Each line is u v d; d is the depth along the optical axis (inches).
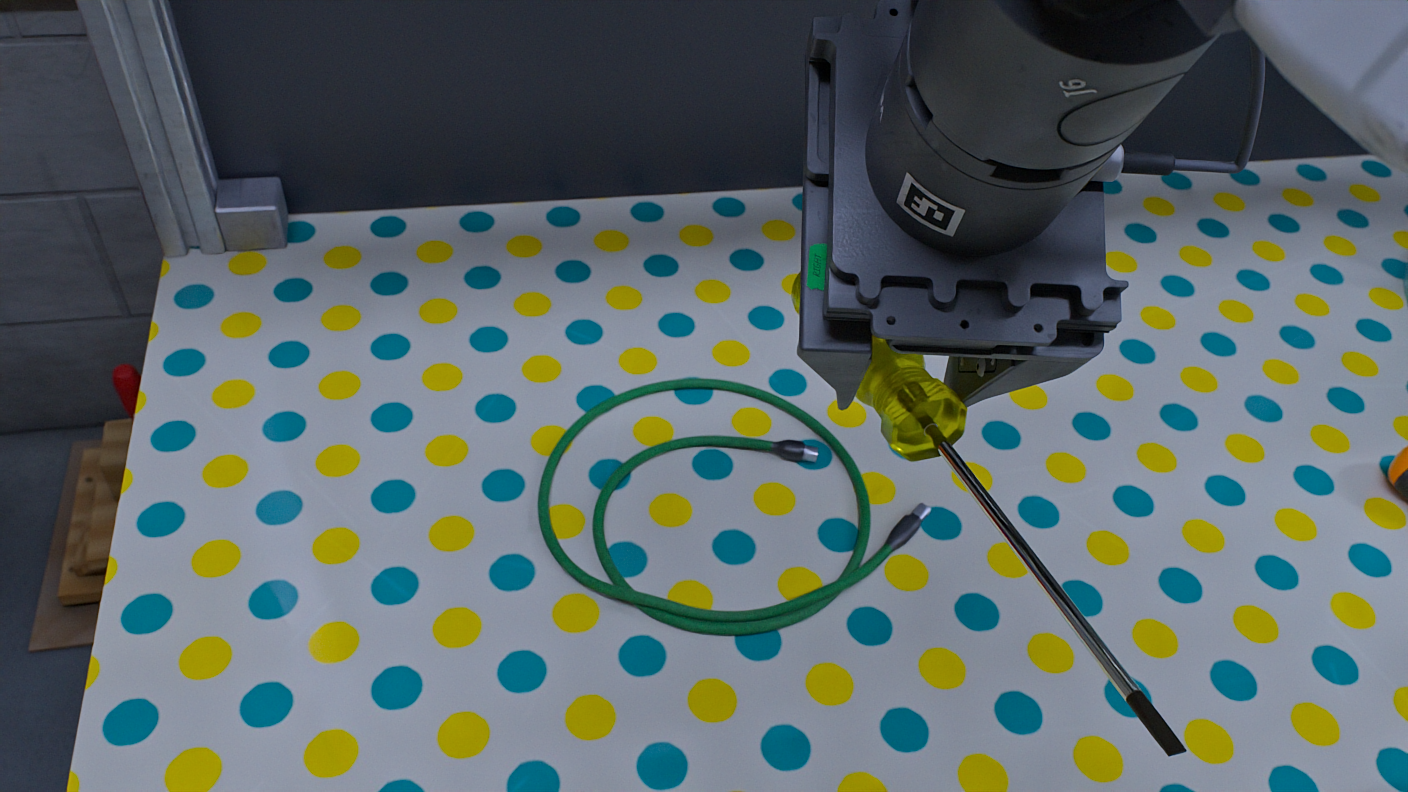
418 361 29.23
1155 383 30.73
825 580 25.58
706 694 23.44
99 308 59.10
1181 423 29.78
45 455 63.28
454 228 32.92
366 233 32.48
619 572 25.07
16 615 56.47
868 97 12.61
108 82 27.28
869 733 23.12
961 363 15.13
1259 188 37.39
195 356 28.76
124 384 52.52
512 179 33.31
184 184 29.63
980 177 10.49
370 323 30.03
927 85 9.99
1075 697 24.03
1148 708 11.14
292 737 22.14
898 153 11.27
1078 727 23.56
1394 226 36.50
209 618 23.76
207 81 29.39
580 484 26.91
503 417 28.15
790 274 32.67
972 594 25.62
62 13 47.99
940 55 9.51
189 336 29.21
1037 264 12.28
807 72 13.57
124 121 28.07
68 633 55.77
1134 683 11.38
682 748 22.59
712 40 31.28
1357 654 25.30
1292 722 24.01
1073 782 22.72
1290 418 30.21
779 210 34.66
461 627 24.07
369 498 26.17
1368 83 6.01
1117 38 8.36
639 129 32.90
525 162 32.97
